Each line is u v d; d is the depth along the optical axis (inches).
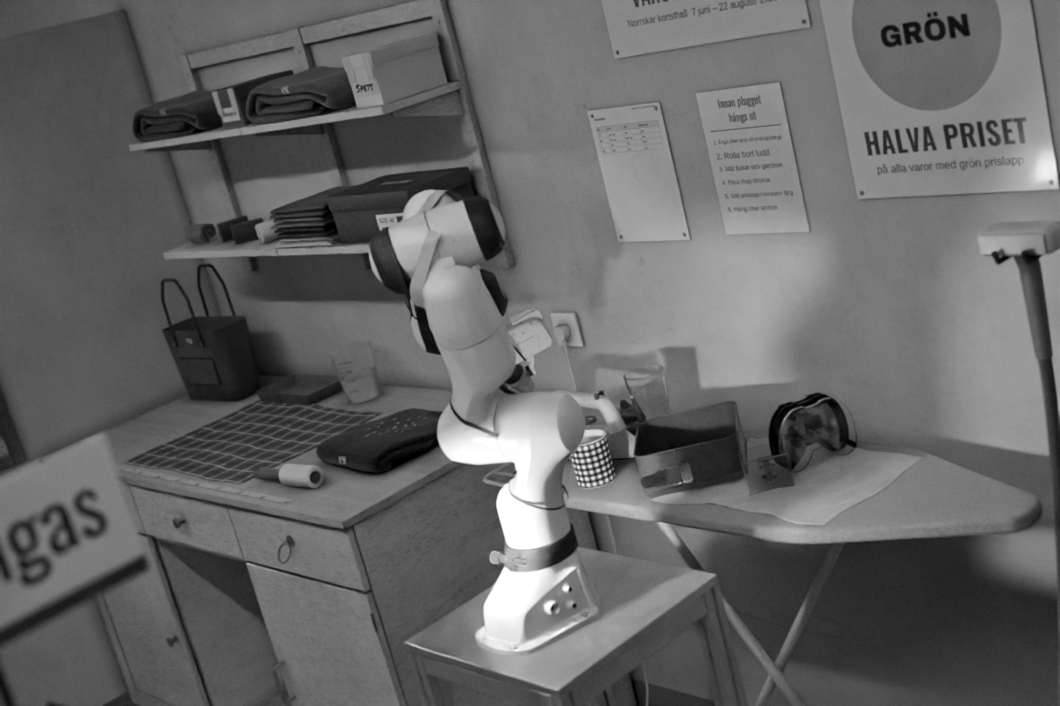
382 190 133.83
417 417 140.50
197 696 158.86
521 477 91.98
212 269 169.84
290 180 159.44
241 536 137.11
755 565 128.76
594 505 112.54
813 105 106.81
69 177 167.37
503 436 91.35
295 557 130.86
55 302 166.61
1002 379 103.70
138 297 173.61
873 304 109.40
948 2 96.03
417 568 127.80
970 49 96.12
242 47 155.48
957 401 107.13
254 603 161.84
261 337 176.16
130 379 173.18
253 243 154.13
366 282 156.06
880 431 113.29
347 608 127.35
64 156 166.90
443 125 137.59
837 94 104.77
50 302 166.20
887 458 105.76
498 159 133.75
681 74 114.67
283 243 146.44
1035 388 102.04
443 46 132.24
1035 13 92.24
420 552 127.98
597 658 88.91
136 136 159.64
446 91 131.24
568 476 118.76
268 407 162.40
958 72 97.34
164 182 175.55
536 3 123.17
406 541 126.89
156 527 150.41
